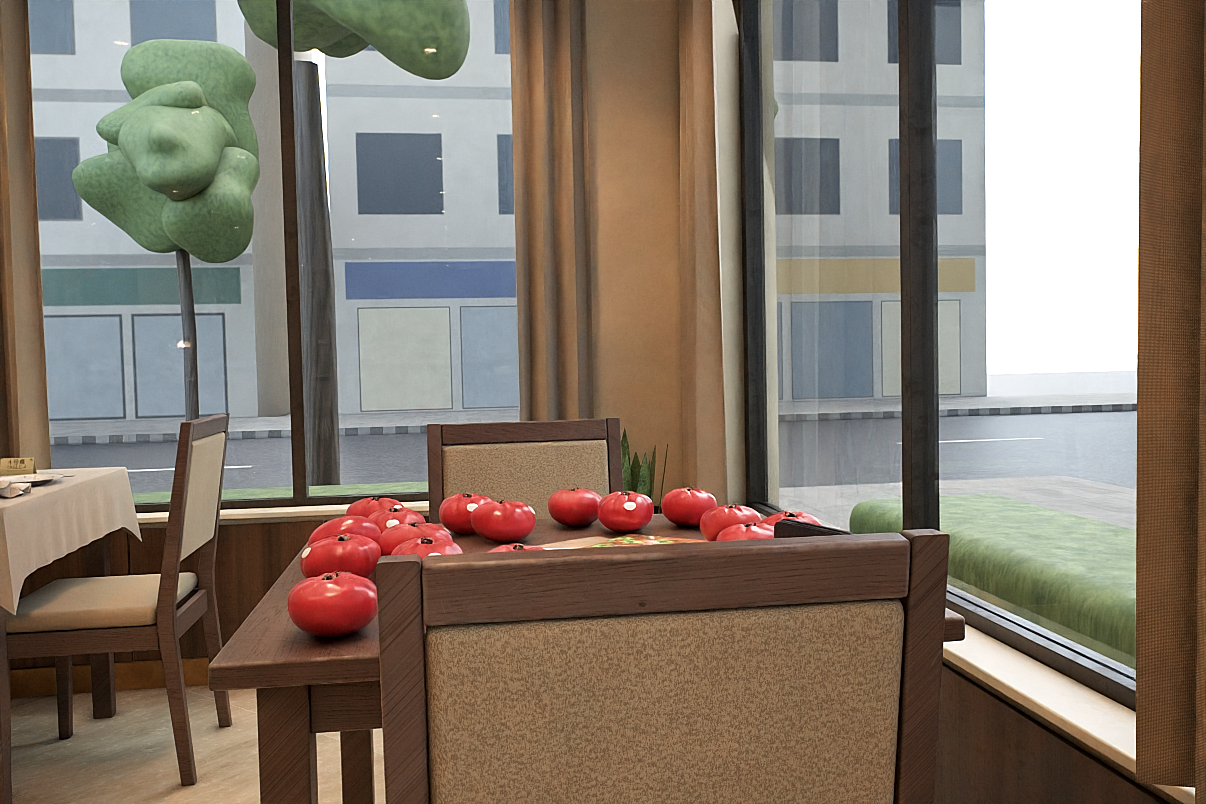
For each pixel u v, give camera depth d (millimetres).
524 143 3385
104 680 3026
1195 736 1057
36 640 2472
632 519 1739
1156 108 1036
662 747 774
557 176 3414
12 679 3239
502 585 734
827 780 801
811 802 803
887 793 813
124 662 3295
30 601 2594
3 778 2314
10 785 2347
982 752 1570
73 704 3163
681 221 3167
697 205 2973
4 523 2248
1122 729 1295
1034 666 1557
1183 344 1040
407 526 1480
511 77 3330
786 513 1531
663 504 1812
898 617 786
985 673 1539
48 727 2966
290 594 1133
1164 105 1032
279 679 1061
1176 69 1027
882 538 782
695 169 2971
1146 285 1049
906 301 2014
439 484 2225
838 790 804
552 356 3409
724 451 2967
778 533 1281
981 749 1572
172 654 2516
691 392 3097
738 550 759
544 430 2279
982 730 1568
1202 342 965
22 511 2344
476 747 750
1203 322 964
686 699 769
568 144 3364
